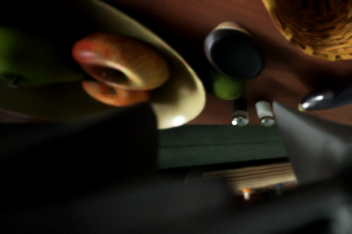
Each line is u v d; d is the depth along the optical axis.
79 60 0.151
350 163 0.061
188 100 0.260
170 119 0.261
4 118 0.233
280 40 0.243
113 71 0.173
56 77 0.148
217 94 0.233
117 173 0.051
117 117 0.054
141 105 0.069
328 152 0.060
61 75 0.152
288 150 0.099
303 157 0.080
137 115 0.065
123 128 0.056
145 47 0.179
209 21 0.197
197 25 0.197
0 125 0.284
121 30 0.174
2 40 0.127
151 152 0.070
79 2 0.144
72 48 0.151
